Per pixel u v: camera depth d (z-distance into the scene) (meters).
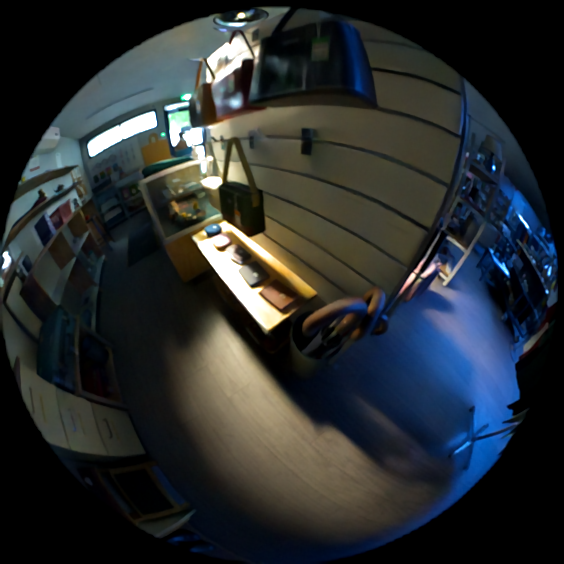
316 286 0.627
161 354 0.933
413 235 0.263
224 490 0.416
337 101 0.160
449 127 0.083
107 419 0.377
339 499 0.359
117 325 1.037
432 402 0.654
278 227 0.624
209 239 0.886
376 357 0.930
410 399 0.712
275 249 0.725
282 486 0.459
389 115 0.154
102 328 0.996
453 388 0.663
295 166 0.402
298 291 0.648
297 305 0.607
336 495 0.385
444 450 0.362
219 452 0.583
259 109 0.282
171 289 1.299
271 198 0.562
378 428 0.638
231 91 0.231
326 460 0.557
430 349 0.909
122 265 1.545
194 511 0.239
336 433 0.658
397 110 0.135
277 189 0.512
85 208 1.334
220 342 1.019
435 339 0.953
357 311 0.201
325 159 0.324
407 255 0.295
